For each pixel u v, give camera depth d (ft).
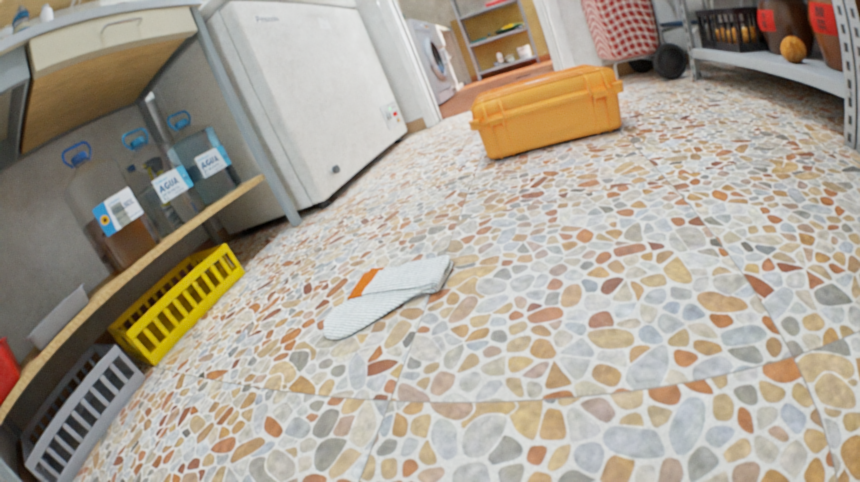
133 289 3.134
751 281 0.889
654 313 1.000
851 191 0.857
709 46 2.770
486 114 2.736
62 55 1.254
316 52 3.846
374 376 1.260
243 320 2.118
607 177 1.951
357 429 1.057
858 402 0.357
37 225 2.044
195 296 2.980
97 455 1.250
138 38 1.888
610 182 1.883
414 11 13.484
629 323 1.015
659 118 2.538
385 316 1.583
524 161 2.727
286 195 3.559
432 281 1.565
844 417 0.369
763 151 1.477
